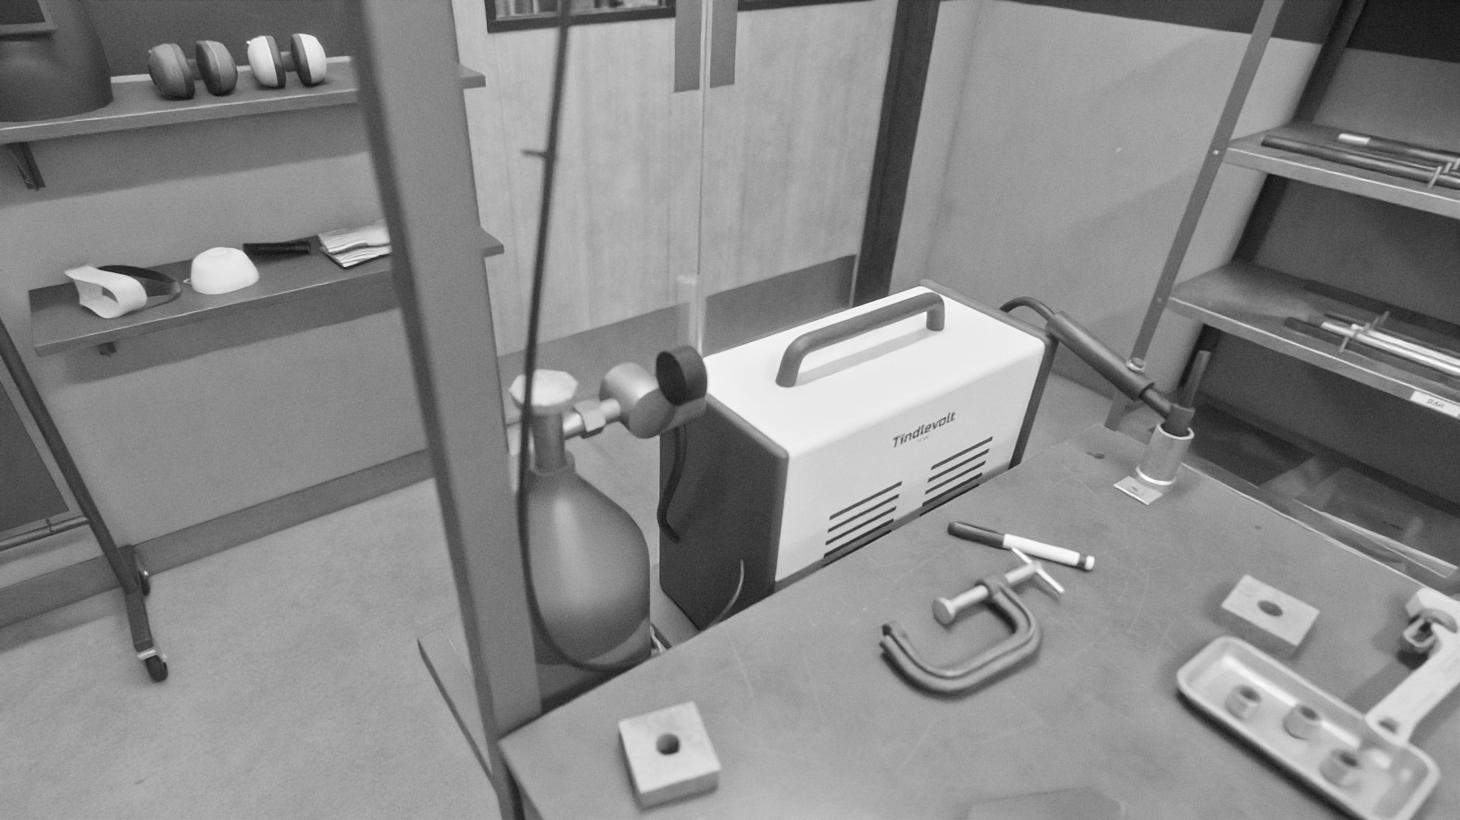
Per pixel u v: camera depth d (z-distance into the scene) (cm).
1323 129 196.2
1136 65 231.2
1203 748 62.6
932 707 65.3
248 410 191.0
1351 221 201.9
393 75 36.8
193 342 177.0
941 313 96.0
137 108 132.2
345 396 203.3
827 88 259.3
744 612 73.5
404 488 225.5
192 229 166.5
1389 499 200.3
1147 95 231.3
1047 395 271.0
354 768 155.1
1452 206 154.1
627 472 233.0
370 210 185.1
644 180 236.6
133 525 188.5
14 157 129.1
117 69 147.5
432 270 42.3
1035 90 257.8
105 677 171.6
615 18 207.8
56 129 124.8
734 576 90.2
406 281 43.3
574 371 255.5
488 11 189.4
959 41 266.9
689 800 58.5
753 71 240.1
